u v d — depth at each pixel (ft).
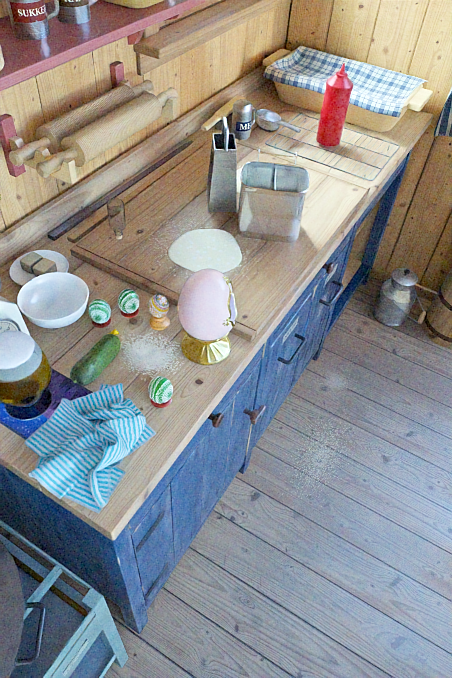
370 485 5.893
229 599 5.006
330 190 4.850
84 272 4.008
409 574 5.259
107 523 2.728
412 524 5.613
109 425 2.963
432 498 5.829
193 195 4.662
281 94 6.119
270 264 4.089
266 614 4.936
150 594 4.498
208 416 3.327
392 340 7.409
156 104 4.004
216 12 4.921
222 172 4.256
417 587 5.178
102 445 2.946
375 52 6.255
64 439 3.020
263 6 5.329
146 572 4.065
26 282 3.865
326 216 4.567
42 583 3.264
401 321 7.542
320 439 6.257
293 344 5.280
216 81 5.704
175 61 4.918
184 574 5.136
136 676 4.538
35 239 4.171
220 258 4.086
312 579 5.174
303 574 5.202
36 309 3.650
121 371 3.397
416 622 4.961
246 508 5.628
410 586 5.181
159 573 4.456
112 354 3.344
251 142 5.513
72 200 4.355
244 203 4.064
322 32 6.435
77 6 3.126
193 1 3.676
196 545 5.332
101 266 3.995
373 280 8.250
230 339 3.638
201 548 5.315
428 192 7.000
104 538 3.115
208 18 4.793
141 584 4.111
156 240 4.205
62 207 4.286
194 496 4.371
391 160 5.439
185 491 4.048
